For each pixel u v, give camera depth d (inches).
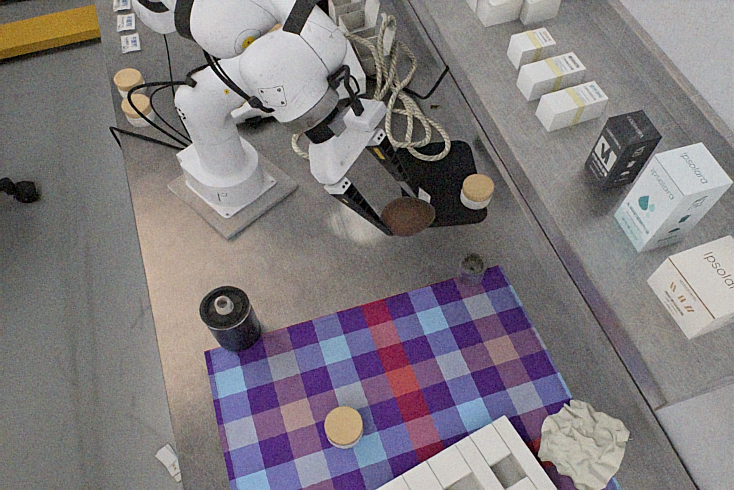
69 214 82.03
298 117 27.70
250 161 45.01
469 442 35.93
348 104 30.39
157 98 53.09
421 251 44.92
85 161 86.69
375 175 48.61
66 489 64.14
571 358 40.61
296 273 44.07
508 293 43.06
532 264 44.28
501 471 36.43
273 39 26.40
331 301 42.88
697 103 25.60
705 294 20.54
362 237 45.60
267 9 27.50
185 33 28.10
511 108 27.64
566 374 40.05
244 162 44.57
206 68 38.90
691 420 33.93
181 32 28.18
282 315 42.37
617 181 24.93
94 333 73.17
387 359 40.61
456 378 39.92
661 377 21.17
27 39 95.10
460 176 48.32
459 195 47.37
